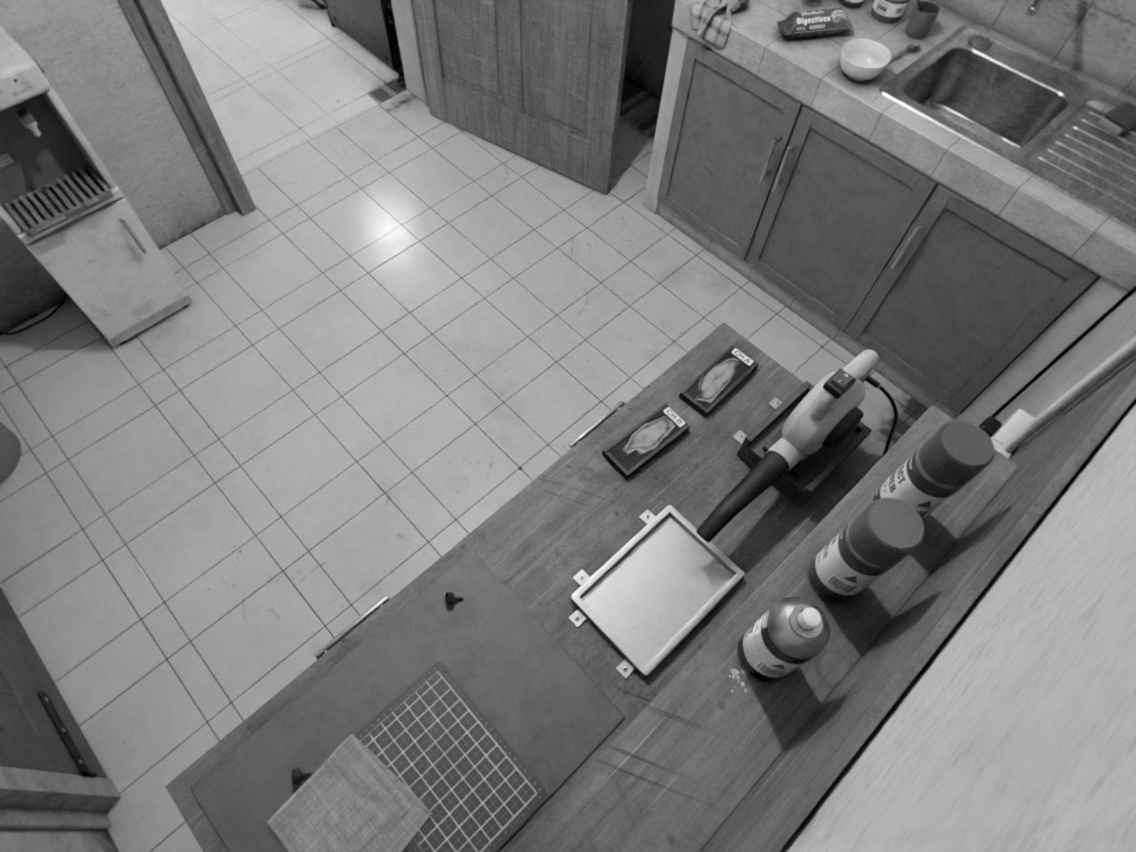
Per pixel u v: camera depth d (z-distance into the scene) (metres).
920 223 2.123
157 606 2.186
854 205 2.266
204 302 2.783
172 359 2.647
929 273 2.211
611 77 2.626
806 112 2.186
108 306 2.501
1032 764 0.377
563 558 1.401
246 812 1.174
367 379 2.611
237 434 2.490
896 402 2.581
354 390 2.586
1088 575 0.524
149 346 2.675
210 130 2.670
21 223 2.134
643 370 2.642
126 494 2.372
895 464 1.019
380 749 1.221
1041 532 0.727
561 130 2.964
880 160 2.098
